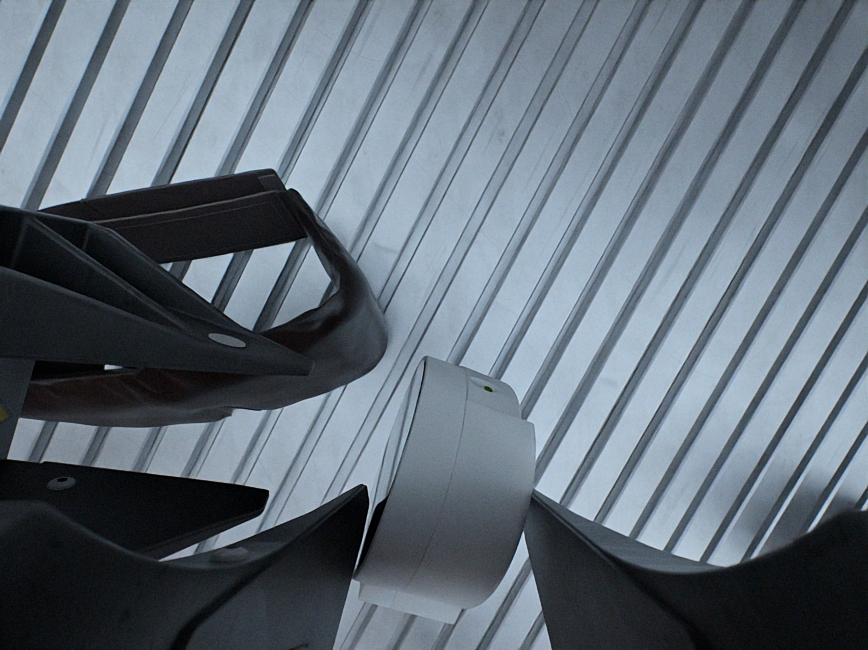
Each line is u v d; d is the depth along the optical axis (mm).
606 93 257
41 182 242
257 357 105
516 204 260
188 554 270
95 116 236
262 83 243
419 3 249
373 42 243
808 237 283
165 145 241
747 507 298
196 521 111
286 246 253
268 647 64
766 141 280
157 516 109
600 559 70
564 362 275
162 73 236
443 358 268
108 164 243
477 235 261
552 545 97
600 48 253
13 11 227
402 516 101
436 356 268
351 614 284
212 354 94
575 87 255
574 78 254
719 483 294
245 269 252
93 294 93
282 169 254
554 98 255
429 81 248
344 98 245
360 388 266
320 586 88
